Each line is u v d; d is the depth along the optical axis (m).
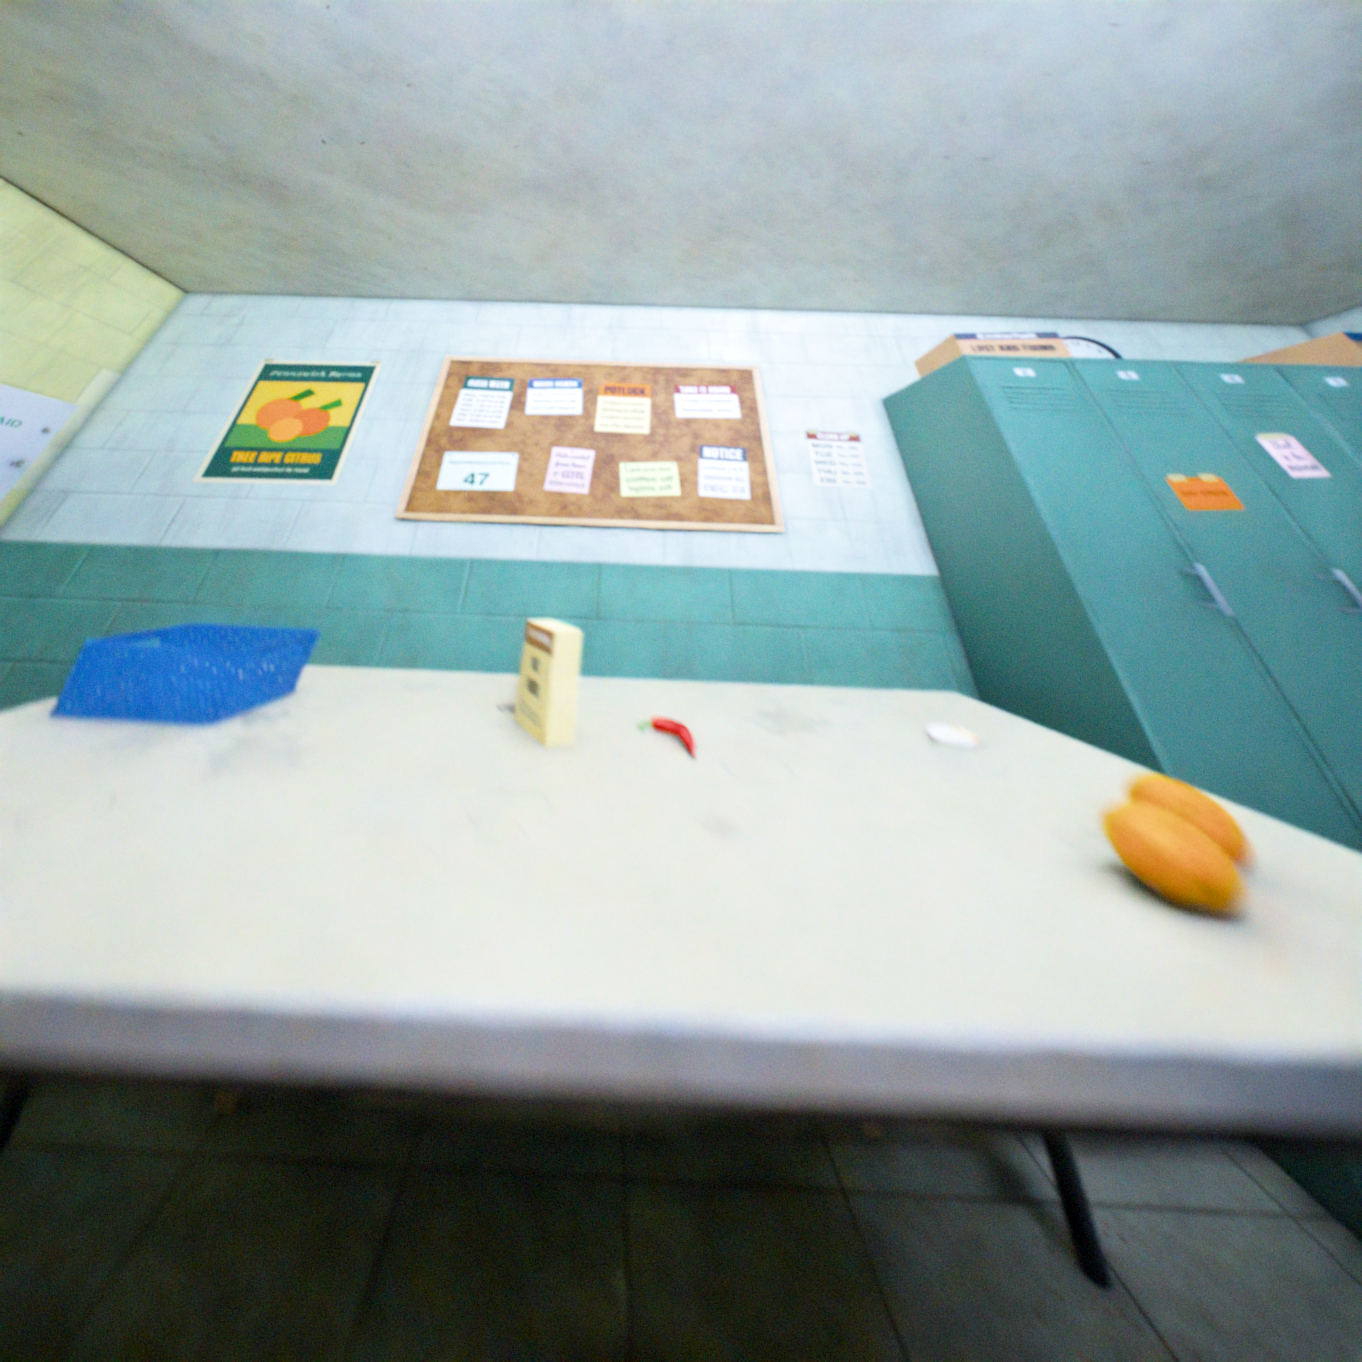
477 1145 0.658
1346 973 0.301
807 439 1.664
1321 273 1.640
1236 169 1.232
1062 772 0.581
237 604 1.348
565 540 1.458
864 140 1.188
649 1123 0.691
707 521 1.482
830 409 1.738
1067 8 0.892
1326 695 0.890
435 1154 0.647
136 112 1.185
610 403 1.729
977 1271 0.558
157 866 0.357
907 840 0.427
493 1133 0.672
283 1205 0.592
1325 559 1.036
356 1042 0.250
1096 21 0.911
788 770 0.559
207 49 1.026
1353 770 0.827
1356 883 0.390
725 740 0.643
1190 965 0.302
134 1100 0.696
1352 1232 0.601
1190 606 0.977
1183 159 1.208
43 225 1.532
